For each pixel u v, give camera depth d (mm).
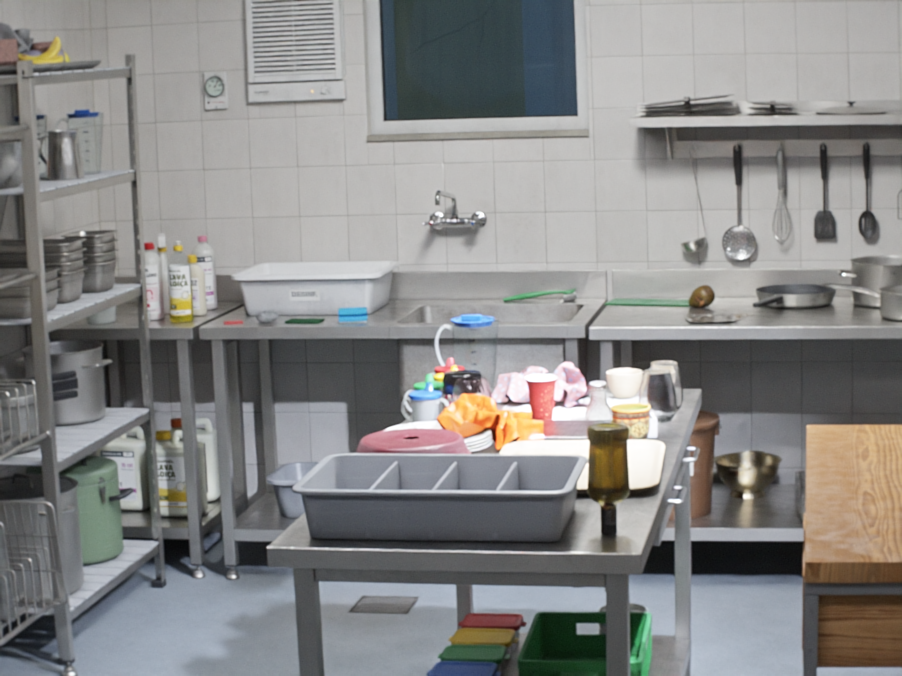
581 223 6697
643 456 4150
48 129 6563
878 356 6567
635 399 4824
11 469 6257
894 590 2908
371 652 5678
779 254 6578
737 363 6670
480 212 6757
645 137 6603
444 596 6236
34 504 5666
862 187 6484
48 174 5861
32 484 5818
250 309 6572
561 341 6192
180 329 6367
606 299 6683
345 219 6861
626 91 6590
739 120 6254
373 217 6840
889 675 5253
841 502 3270
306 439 7025
